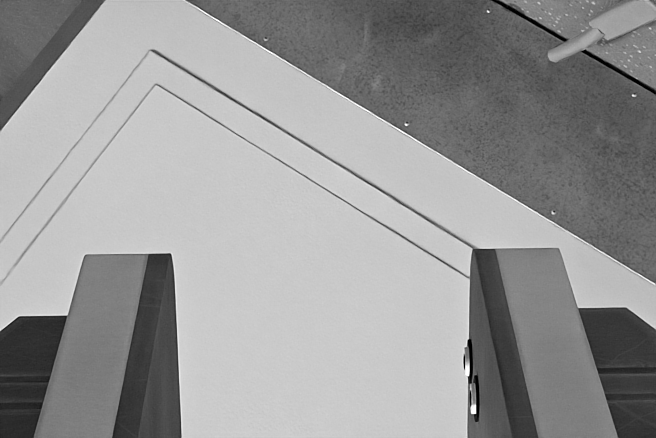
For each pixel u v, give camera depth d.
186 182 2.635
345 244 2.591
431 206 2.612
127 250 2.601
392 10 2.726
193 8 2.743
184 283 2.579
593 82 2.669
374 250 2.585
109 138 2.667
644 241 2.577
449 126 2.654
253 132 2.661
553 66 2.681
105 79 2.706
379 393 2.510
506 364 0.130
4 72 4.676
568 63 2.682
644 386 0.136
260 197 2.622
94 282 0.144
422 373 2.517
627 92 2.661
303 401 2.510
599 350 0.141
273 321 2.554
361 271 2.575
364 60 2.698
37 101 2.698
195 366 2.535
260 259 2.588
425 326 2.542
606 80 2.670
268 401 2.512
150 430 0.131
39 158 2.664
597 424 0.122
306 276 2.576
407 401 2.504
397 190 2.623
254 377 2.525
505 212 2.604
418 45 2.703
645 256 2.569
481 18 2.715
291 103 2.680
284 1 2.739
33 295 2.582
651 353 0.141
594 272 2.566
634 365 0.139
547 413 0.124
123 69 2.711
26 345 0.143
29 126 2.684
